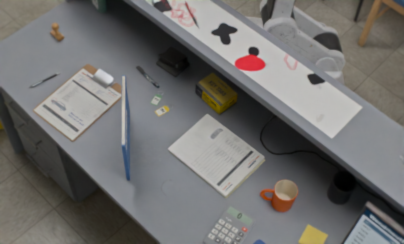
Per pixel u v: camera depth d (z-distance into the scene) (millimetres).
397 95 3186
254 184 1984
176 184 1974
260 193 1896
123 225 2672
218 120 2137
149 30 2392
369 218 1504
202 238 1861
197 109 2163
